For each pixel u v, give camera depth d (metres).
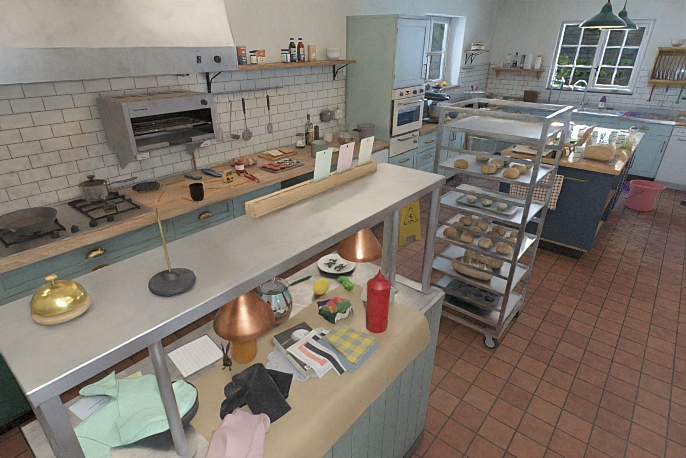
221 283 0.776
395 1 4.412
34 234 2.038
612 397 2.252
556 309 2.989
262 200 1.081
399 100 3.921
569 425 2.087
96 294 0.741
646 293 3.184
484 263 2.608
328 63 3.555
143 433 0.987
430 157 4.879
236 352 1.212
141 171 2.774
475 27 6.095
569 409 2.178
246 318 0.946
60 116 2.317
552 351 2.584
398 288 1.617
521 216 2.320
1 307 0.704
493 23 6.555
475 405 2.199
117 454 0.972
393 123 3.958
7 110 2.127
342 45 3.967
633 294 3.170
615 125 5.560
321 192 1.243
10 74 1.650
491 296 2.749
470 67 6.366
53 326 0.658
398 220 1.475
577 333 2.744
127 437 0.984
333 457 1.238
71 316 0.669
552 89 6.407
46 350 0.607
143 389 1.087
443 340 2.675
